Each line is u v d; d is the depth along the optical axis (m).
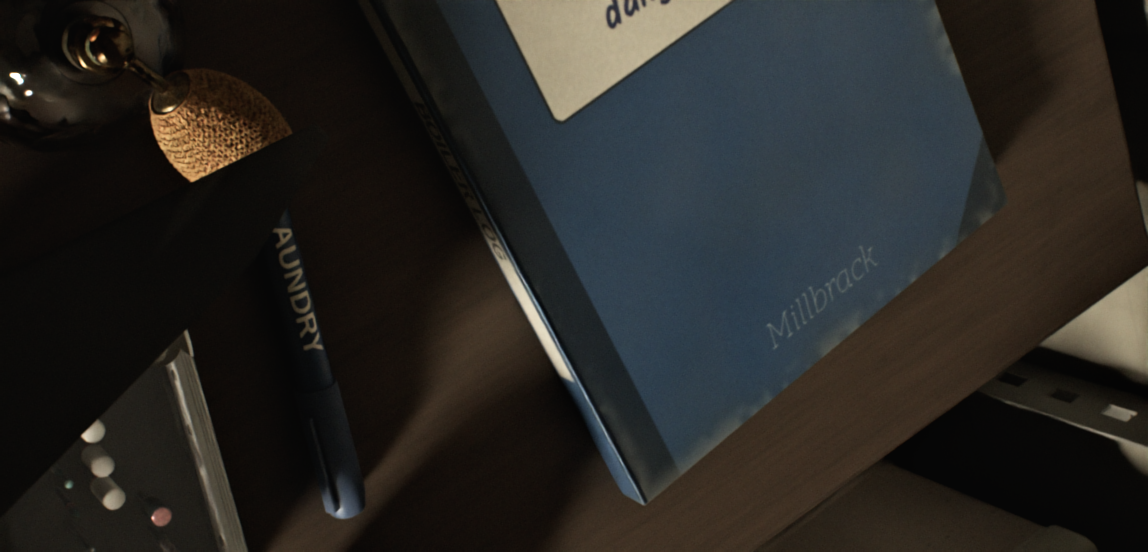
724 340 0.629
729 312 0.627
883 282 0.665
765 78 0.615
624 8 0.577
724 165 0.613
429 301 0.578
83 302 0.090
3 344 0.085
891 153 0.654
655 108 0.592
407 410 0.581
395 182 0.562
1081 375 0.929
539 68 0.564
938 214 0.674
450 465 0.595
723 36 0.602
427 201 0.570
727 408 0.636
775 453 0.674
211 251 0.101
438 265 0.577
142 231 0.096
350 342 0.565
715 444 0.636
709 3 0.596
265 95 0.532
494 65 0.555
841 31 0.629
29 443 0.083
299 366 0.544
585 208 0.585
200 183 0.102
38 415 0.085
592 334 0.597
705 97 0.603
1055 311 0.744
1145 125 0.790
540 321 0.589
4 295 0.086
